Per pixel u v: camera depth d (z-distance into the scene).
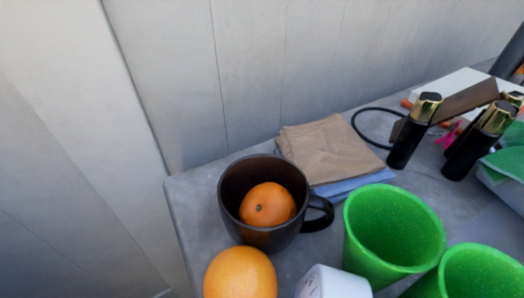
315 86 0.634
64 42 0.292
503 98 0.327
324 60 0.594
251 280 0.211
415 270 0.183
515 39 0.547
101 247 0.604
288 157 0.386
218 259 0.231
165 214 0.567
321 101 0.683
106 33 0.307
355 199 0.241
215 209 0.341
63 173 0.443
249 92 0.542
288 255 0.296
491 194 0.364
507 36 1.023
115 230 0.592
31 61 0.288
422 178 0.385
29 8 0.262
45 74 0.302
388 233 0.266
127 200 0.486
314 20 0.510
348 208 0.228
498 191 0.353
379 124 0.484
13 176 0.405
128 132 0.401
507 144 0.346
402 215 0.246
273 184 0.300
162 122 0.480
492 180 0.326
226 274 0.214
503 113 0.296
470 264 0.207
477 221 0.329
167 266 0.707
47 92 0.314
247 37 0.460
